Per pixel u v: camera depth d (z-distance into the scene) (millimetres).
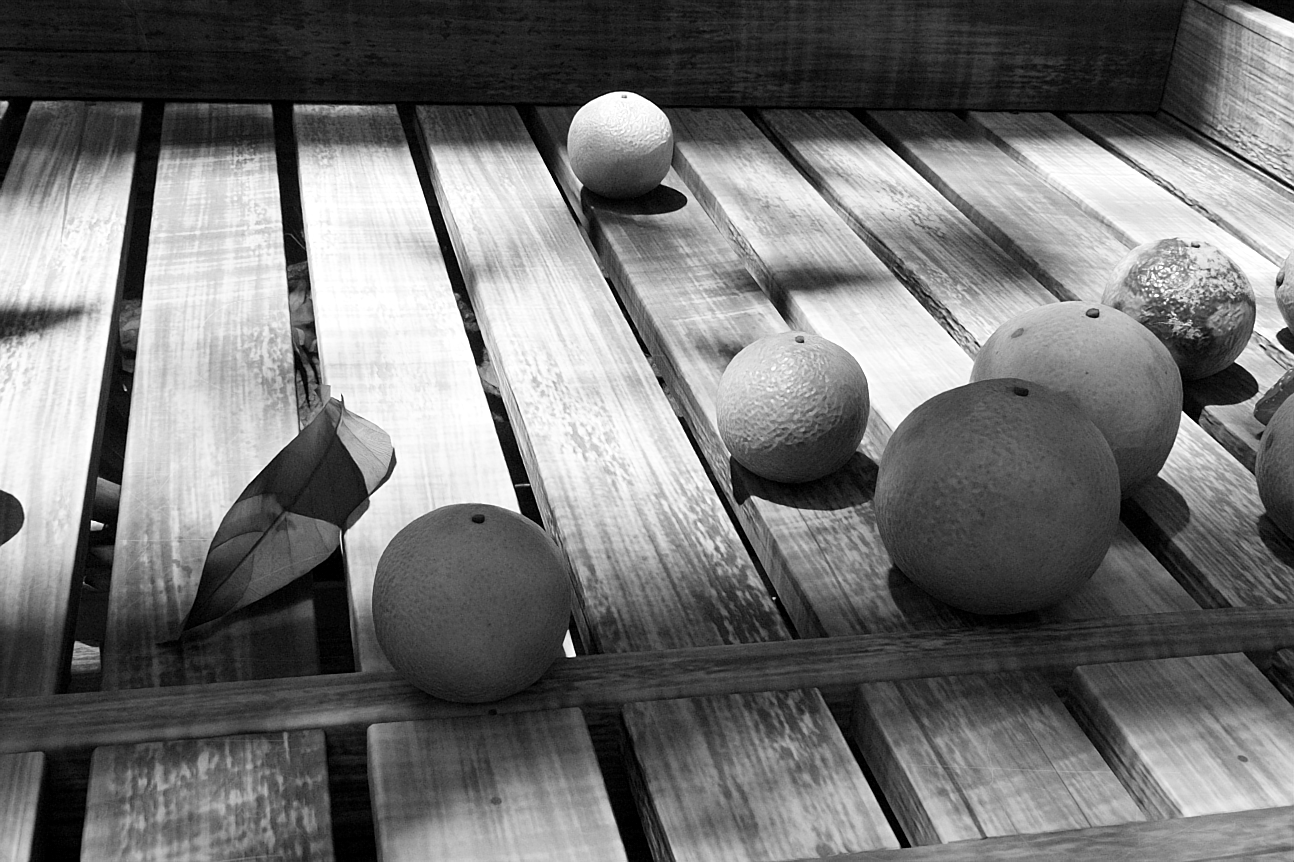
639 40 910
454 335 631
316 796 388
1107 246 787
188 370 584
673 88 929
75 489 504
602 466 547
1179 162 926
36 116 825
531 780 400
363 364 601
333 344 614
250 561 457
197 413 556
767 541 522
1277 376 663
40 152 777
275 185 764
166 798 383
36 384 565
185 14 845
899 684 449
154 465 522
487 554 397
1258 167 923
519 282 684
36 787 383
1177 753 432
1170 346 621
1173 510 553
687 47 919
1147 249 636
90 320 615
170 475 517
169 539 484
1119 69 992
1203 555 528
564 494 528
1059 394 507
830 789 407
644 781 407
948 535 447
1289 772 429
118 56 847
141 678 423
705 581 488
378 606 405
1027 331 524
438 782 397
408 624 396
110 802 380
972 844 392
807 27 931
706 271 713
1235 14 934
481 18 883
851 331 667
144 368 583
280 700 417
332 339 618
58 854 410
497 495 523
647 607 473
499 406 2136
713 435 579
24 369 574
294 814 382
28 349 588
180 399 564
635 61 916
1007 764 422
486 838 380
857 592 490
